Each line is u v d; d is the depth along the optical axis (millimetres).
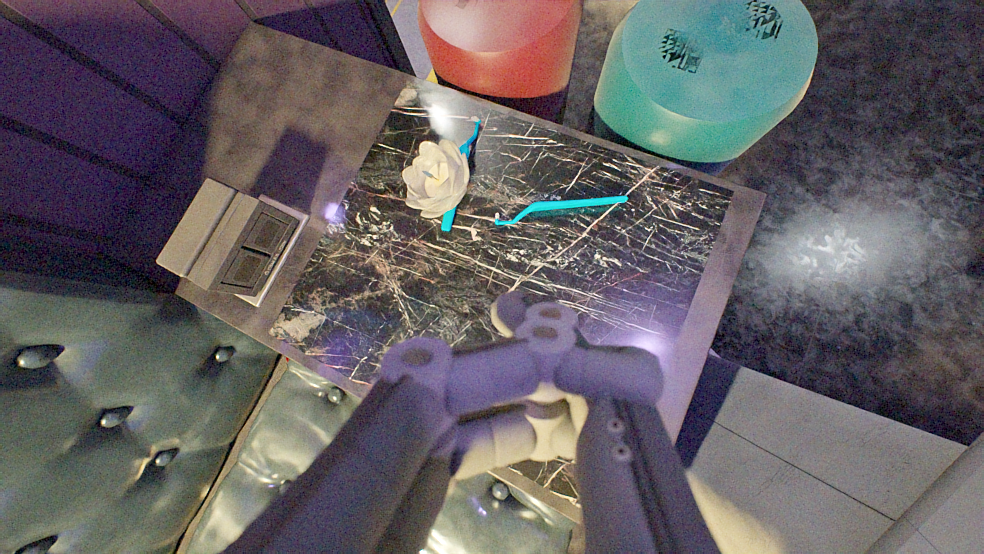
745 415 417
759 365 911
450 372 63
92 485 455
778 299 937
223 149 506
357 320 427
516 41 417
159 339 461
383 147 472
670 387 368
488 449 72
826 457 313
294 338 432
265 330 440
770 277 951
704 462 405
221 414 603
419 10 459
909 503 247
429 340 70
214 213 383
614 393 64
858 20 1067
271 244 428
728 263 386
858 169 979
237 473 606
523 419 76
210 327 523
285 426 607
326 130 490
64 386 392
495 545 529
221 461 647
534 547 522
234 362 599
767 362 910
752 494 335
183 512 610
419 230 440
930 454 263
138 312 427
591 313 393
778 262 956
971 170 941
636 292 391
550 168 435
